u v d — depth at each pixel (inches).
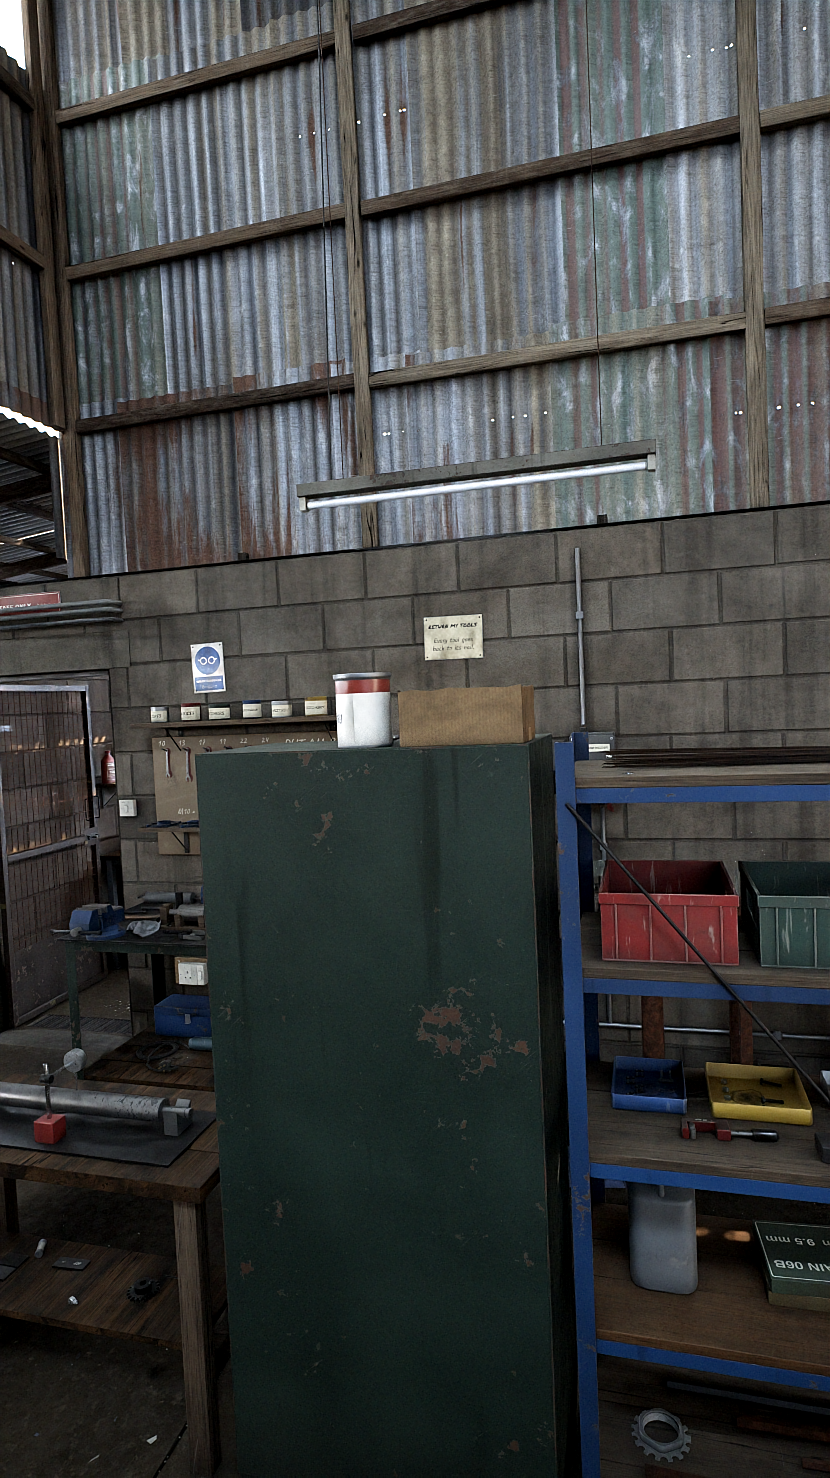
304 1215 72.21
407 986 68.29
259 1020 72.25
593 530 144.55
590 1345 65.91
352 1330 71.62
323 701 154.89
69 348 171.85
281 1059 71.89
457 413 152.89
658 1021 135.67
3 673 180.24
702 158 139.02
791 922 61.73
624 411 144.93
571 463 105.86
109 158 169.68
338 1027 70.22
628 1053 148.46
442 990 67.48
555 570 146.83
